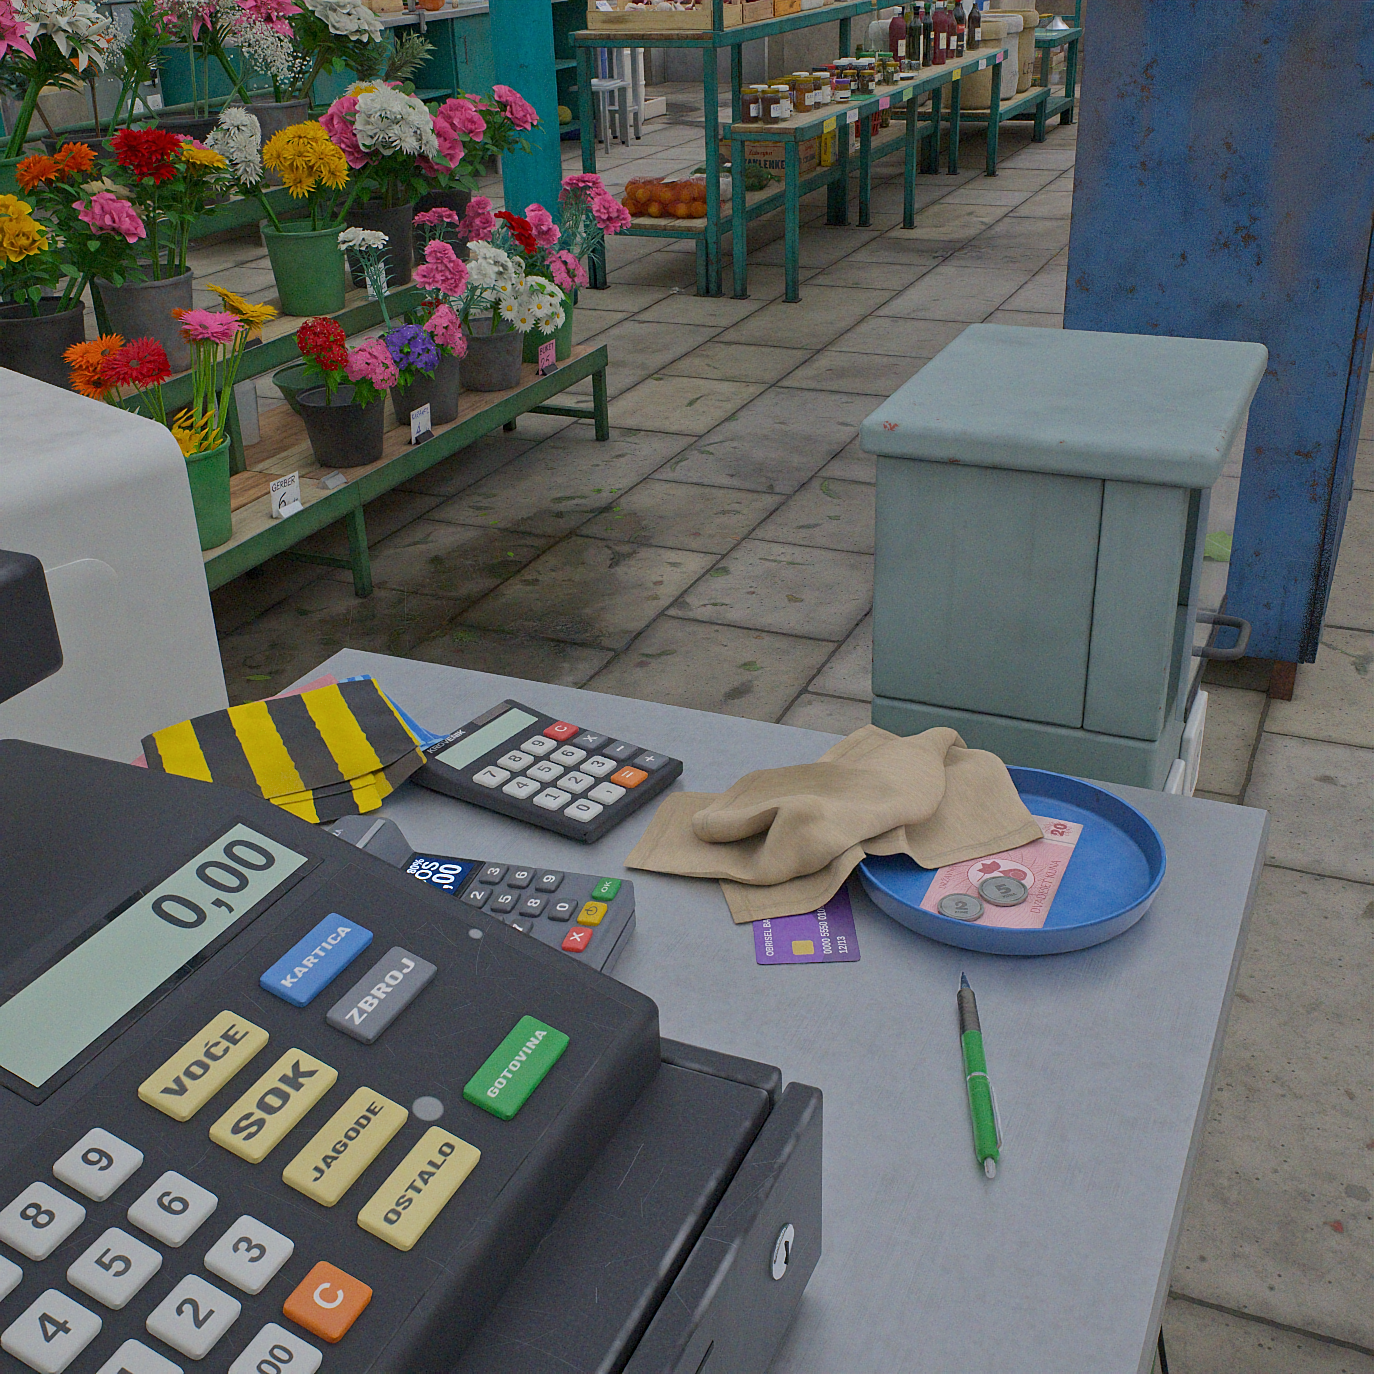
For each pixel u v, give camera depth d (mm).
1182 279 2720
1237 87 2563
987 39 8279
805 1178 588
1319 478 2765
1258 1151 1920
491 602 3494
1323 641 3184
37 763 661
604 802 949
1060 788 946
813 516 3909
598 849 928
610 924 811
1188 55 2573
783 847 877
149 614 1752
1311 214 2597
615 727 1063
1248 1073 2045
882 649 1116
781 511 3948
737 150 5783
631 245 7004
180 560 1760
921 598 1087
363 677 1117
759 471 4225
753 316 5765
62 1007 523
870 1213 667
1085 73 2647
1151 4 2564
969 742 1119
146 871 585
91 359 2870
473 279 3525
